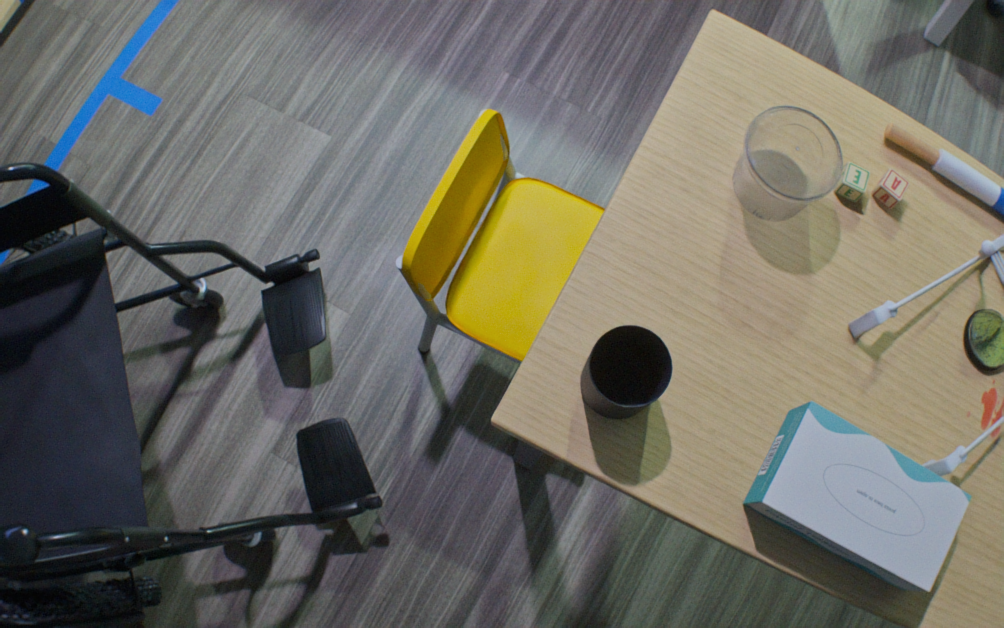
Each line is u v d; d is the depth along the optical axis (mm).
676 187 953
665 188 952
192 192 1707
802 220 947
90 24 1825
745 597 1514
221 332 1628
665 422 881
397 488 1558
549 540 1538
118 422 1123
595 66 1804
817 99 991
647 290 920
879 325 915
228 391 1597
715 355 902
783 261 933
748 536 850
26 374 1129
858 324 890
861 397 892
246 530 1206
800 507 789
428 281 1253
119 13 1832
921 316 919
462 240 1334
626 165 1742
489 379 1617
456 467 1571
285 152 1734
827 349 906
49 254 1165
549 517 1550
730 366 899
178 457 1559
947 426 885
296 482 1555
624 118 1772
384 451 1576
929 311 921
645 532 1546
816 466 800
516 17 1834
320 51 1802
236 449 1568
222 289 1652
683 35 1834
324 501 1469
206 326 1631
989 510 857
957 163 942
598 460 870
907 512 788
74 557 923
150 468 1551
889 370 901
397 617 1493
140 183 1710
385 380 1612
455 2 1842
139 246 1247
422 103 1770
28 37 1819
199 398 1592
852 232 945
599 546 1537
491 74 1793
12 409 1116
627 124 1768
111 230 1159
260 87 1775
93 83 1778
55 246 1168
